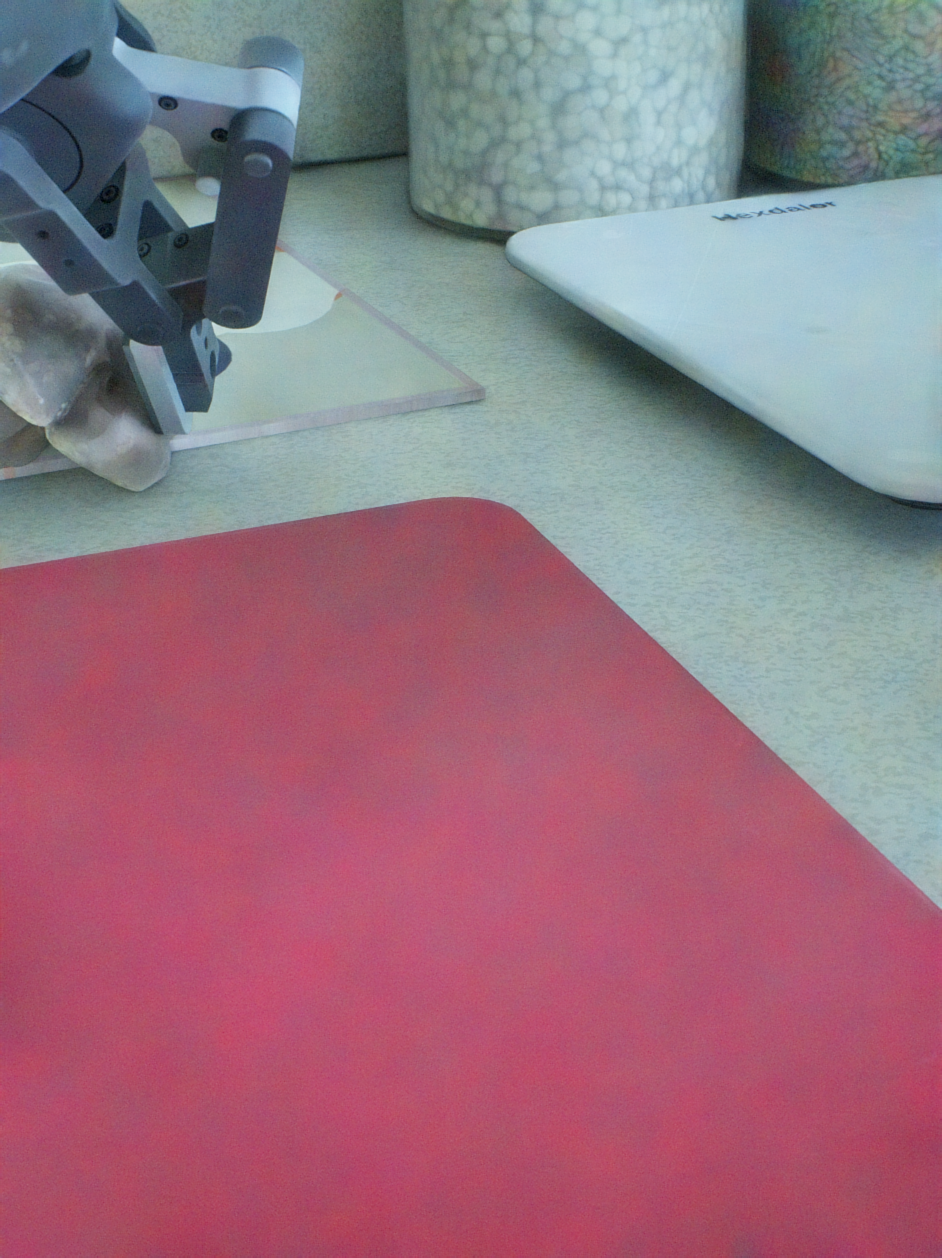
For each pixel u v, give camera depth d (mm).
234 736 355
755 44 704
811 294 528
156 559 424
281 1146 259
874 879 311
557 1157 256
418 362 533
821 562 421
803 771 345
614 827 326
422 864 317
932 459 423
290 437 493
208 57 713
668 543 432
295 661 381
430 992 288
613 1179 252
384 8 728
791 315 513
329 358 537
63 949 299
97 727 359
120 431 448
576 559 425
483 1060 274
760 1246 241
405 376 523
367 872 316
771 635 392
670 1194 250
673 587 412
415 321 574
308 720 360
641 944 297
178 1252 242
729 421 497
